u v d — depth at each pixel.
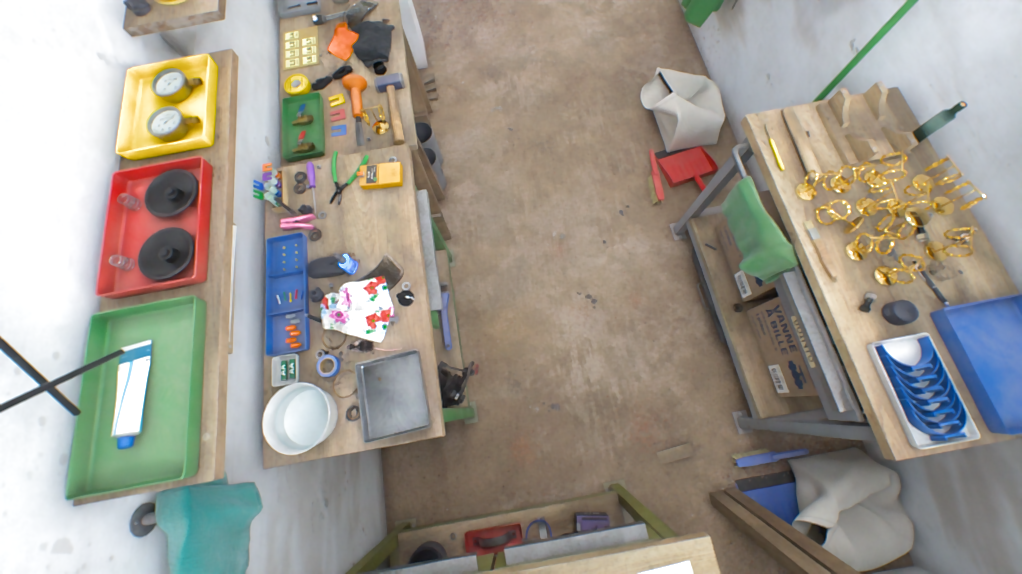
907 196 1.152
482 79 2.361
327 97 1.405
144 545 0.684
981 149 1.098
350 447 0.981
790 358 1.449
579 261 1.993
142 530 0.682
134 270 0.697
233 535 0.758
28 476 0.548
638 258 1.980
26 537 0.534
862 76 1.393
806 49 1.600
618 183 2.108
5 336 0.551
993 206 1.095
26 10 0.656
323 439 0.962
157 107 0.801
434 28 2.497
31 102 0.638
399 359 1.035
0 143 0.587
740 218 1.291
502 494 1.705
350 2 1.534
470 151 2.219
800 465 1.613
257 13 1.412
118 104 0.793
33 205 0.614
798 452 1.621
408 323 1.065
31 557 0.535
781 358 1.499
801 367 1.400
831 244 1.123
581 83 2.311
